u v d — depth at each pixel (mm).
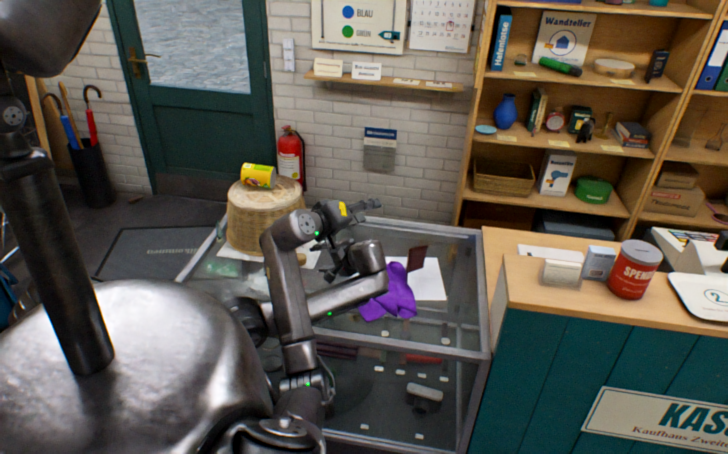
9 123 417
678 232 1554
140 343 624
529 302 1141
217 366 604
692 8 2258
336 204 1086
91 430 517
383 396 1735
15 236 471
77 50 421
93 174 3329
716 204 2852
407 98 2907
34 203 453
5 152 430
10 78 3007
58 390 557
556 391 1289
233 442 556
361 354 1882
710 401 1212
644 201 2634
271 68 2949
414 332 2006
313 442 576
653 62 2308
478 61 2386
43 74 411
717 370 1153
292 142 3023
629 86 2336
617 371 1210
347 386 1766
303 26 2778
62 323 530
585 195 2800
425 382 1794
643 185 2595
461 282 1926
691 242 1365
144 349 616
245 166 1597
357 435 1590
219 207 3543
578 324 1151
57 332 541
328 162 3240
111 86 3204
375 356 1871
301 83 2968
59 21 381
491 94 2786
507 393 1323
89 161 3273
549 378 1267
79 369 571
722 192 2873
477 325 1665
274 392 824
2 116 412
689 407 1235
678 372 1178
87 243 3112
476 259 1648
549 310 1140
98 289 711
